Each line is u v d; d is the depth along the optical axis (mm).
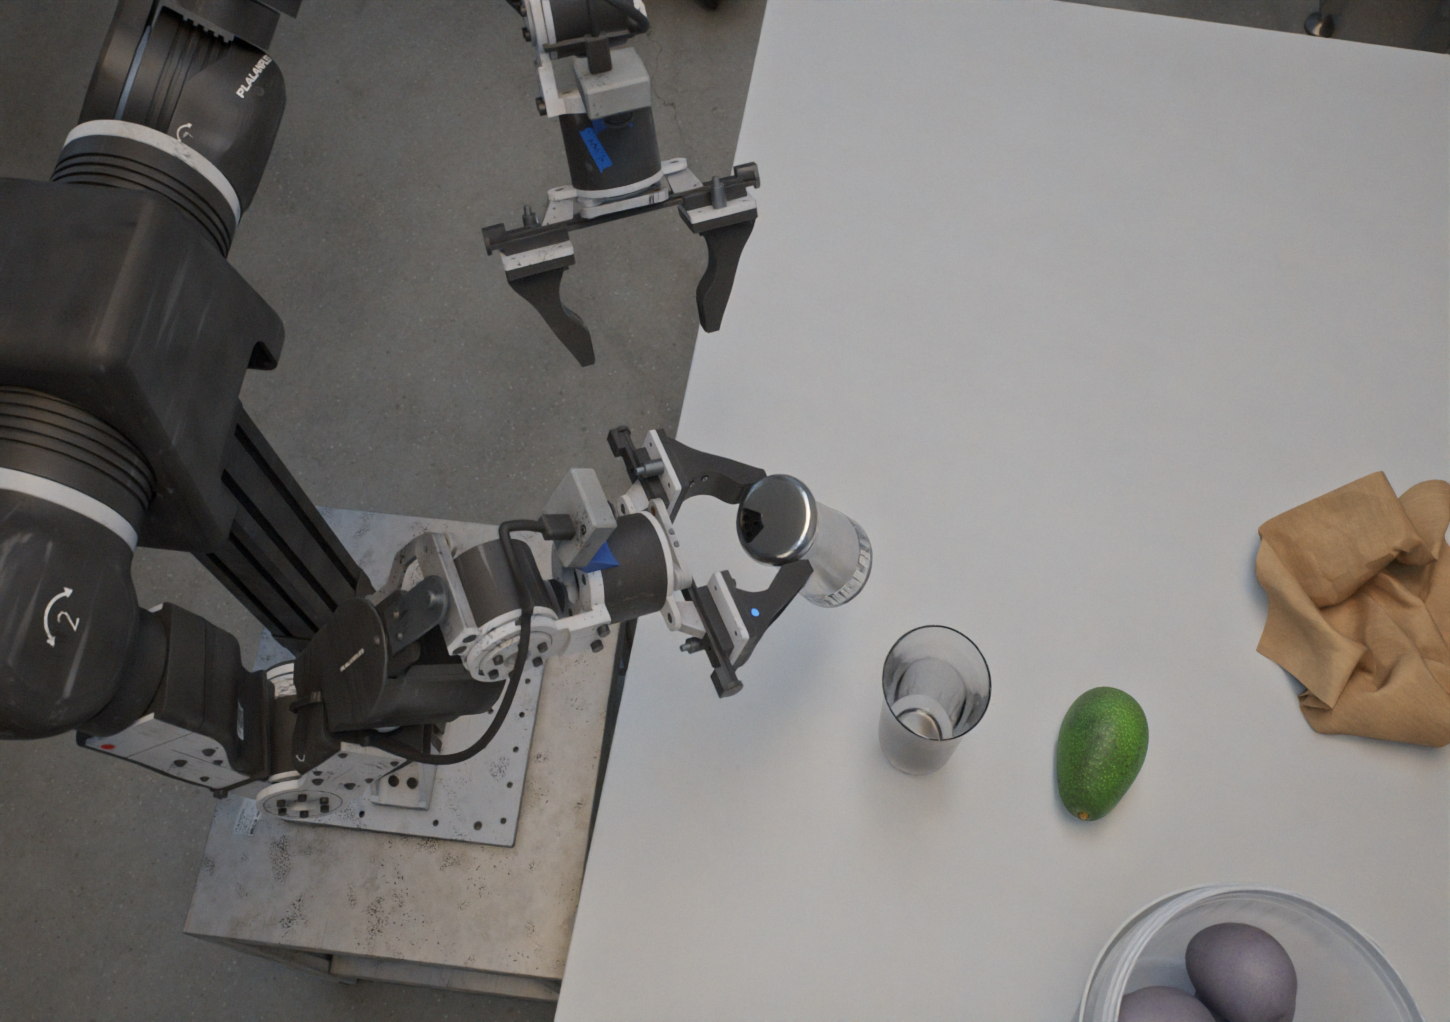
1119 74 1271
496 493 1939
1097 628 1037
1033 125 1245
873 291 1169
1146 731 945
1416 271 1174
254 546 826
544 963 1214
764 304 1164
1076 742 941
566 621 666
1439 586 1047
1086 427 1111
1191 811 977
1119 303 1162
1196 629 1036
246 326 720
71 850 1727
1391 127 1242
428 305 2076
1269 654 1026
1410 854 963
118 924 1688
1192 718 1006
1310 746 996
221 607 1867
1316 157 1228
